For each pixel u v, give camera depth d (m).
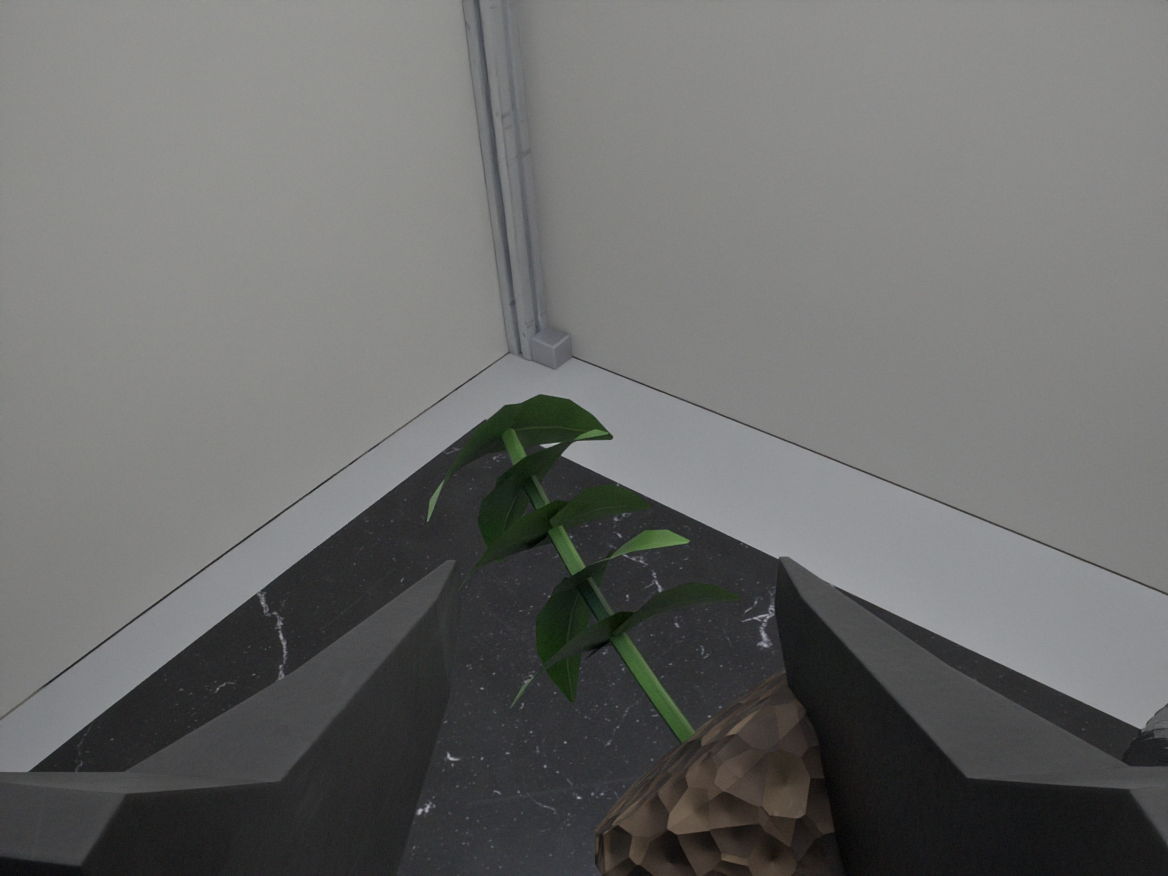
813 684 0.105
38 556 0.443
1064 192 0.403
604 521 0.570
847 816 0.095
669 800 0.105
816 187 0.495
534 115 0.609
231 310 0.496
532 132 0.620
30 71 0.350
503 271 0.691
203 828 0.058
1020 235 0.431
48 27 0.349
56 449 0.432
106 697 0.466
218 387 0.509
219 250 0.474
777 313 0.569
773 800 0.099
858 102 0.448
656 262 0.615
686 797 0.103
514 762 0.426
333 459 0.619
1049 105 0.385
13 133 0.355
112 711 0.457
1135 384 0.433
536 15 0.554
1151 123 0.359
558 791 0.412
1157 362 0.419
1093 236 0.406
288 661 0.484
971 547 0.532
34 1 0.339
